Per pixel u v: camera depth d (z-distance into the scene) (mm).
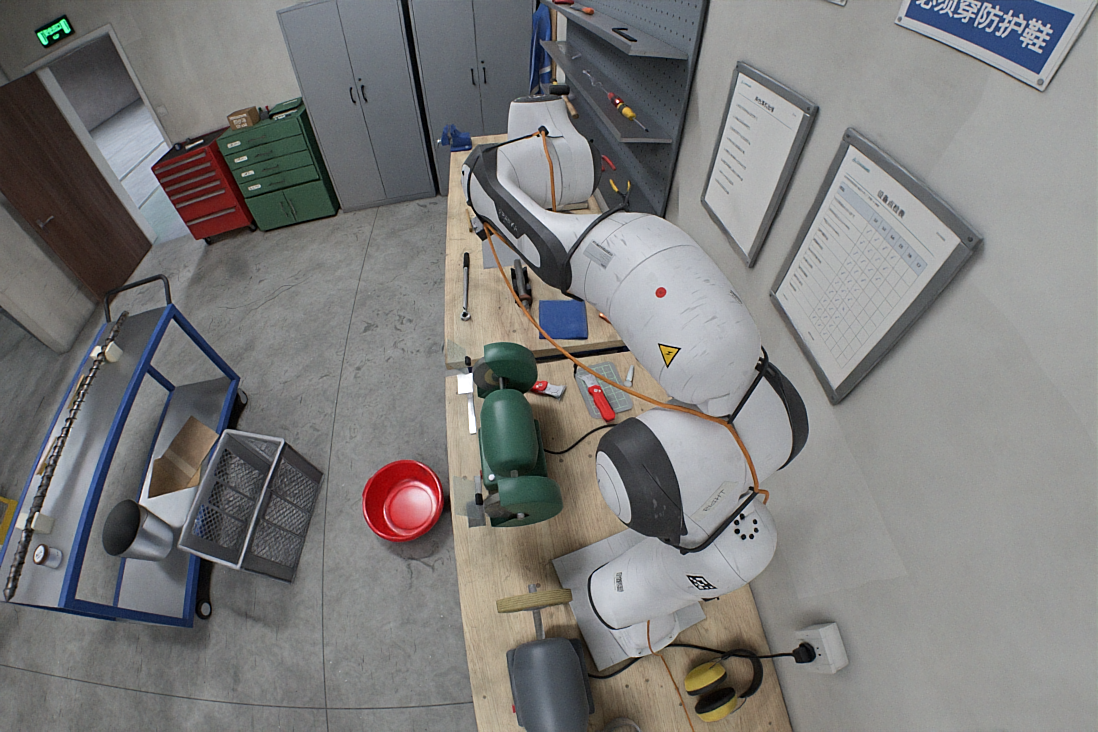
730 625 815
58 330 2132
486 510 810
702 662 768
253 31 2030
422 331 2421
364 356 2298
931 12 247
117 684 1065
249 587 1485
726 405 315
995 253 276
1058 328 223
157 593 1250
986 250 285
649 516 303
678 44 758
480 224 601
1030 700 217
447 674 1382
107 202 2430
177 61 1943
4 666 900
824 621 596
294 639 1385
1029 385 259
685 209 966
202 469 1638
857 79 381
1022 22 170
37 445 1714
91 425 1066
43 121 1586
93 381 1189
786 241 619
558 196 474
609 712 707
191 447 1694
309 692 1263
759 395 325
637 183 1213
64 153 1856
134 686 1086
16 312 1745
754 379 326
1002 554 284
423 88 2531
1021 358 265
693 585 368
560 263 357
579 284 368
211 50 2003
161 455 1653
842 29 369
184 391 1902
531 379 1030
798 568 680
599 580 543
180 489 1558
